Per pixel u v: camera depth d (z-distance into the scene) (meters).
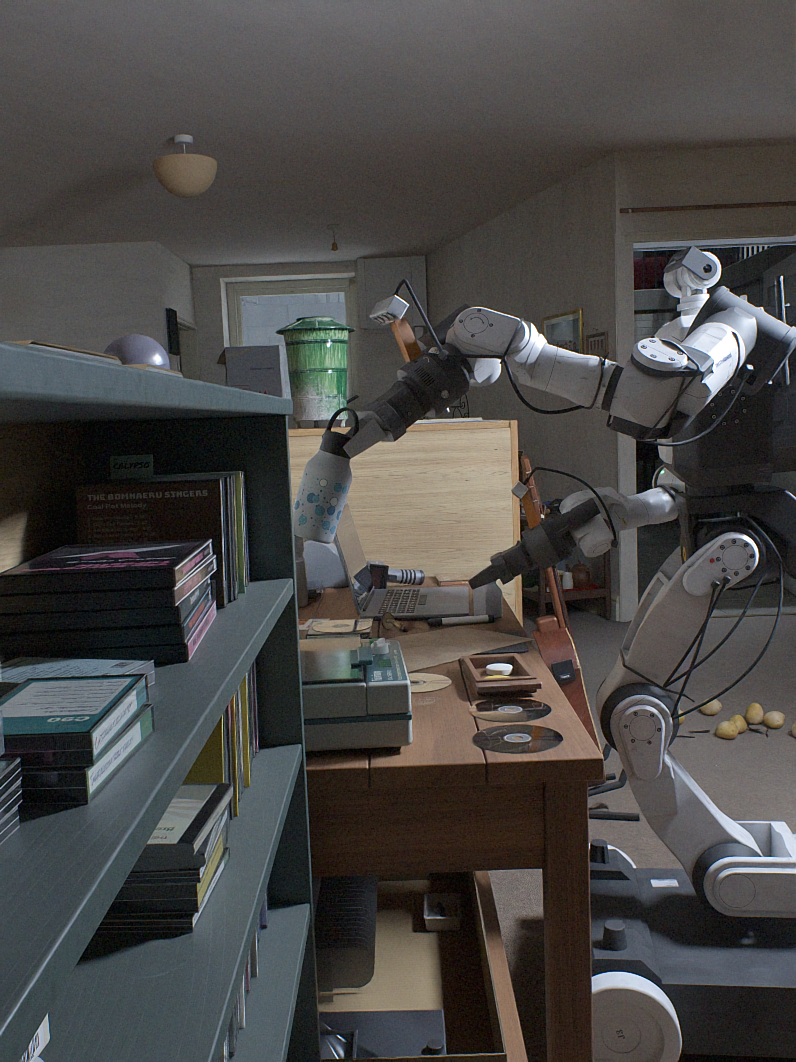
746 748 3.422
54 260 7.274
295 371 2.883
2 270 7.283
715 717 3.778
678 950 1.849
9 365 0.301
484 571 1.993
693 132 4.976
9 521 0.901
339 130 4.694
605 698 1.882
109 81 3.911
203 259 8.130
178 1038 0.610
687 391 1.427
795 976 1.750
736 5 3.421
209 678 0.700
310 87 4.077
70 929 0.358
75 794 0.472
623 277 5.353
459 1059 1.383
